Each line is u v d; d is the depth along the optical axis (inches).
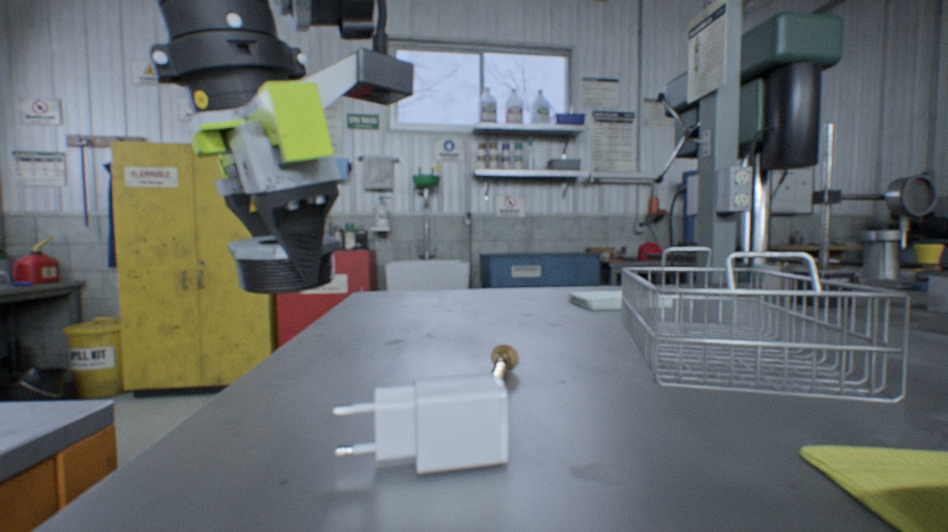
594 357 14.09
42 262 103.59
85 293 115.57
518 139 130.28
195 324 102.46
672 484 6.72
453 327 19.23
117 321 111.30
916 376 11.89
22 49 110.53
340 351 15.13
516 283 108.60
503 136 129.58
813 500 6.28
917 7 135.98
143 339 101.14
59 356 115.55
